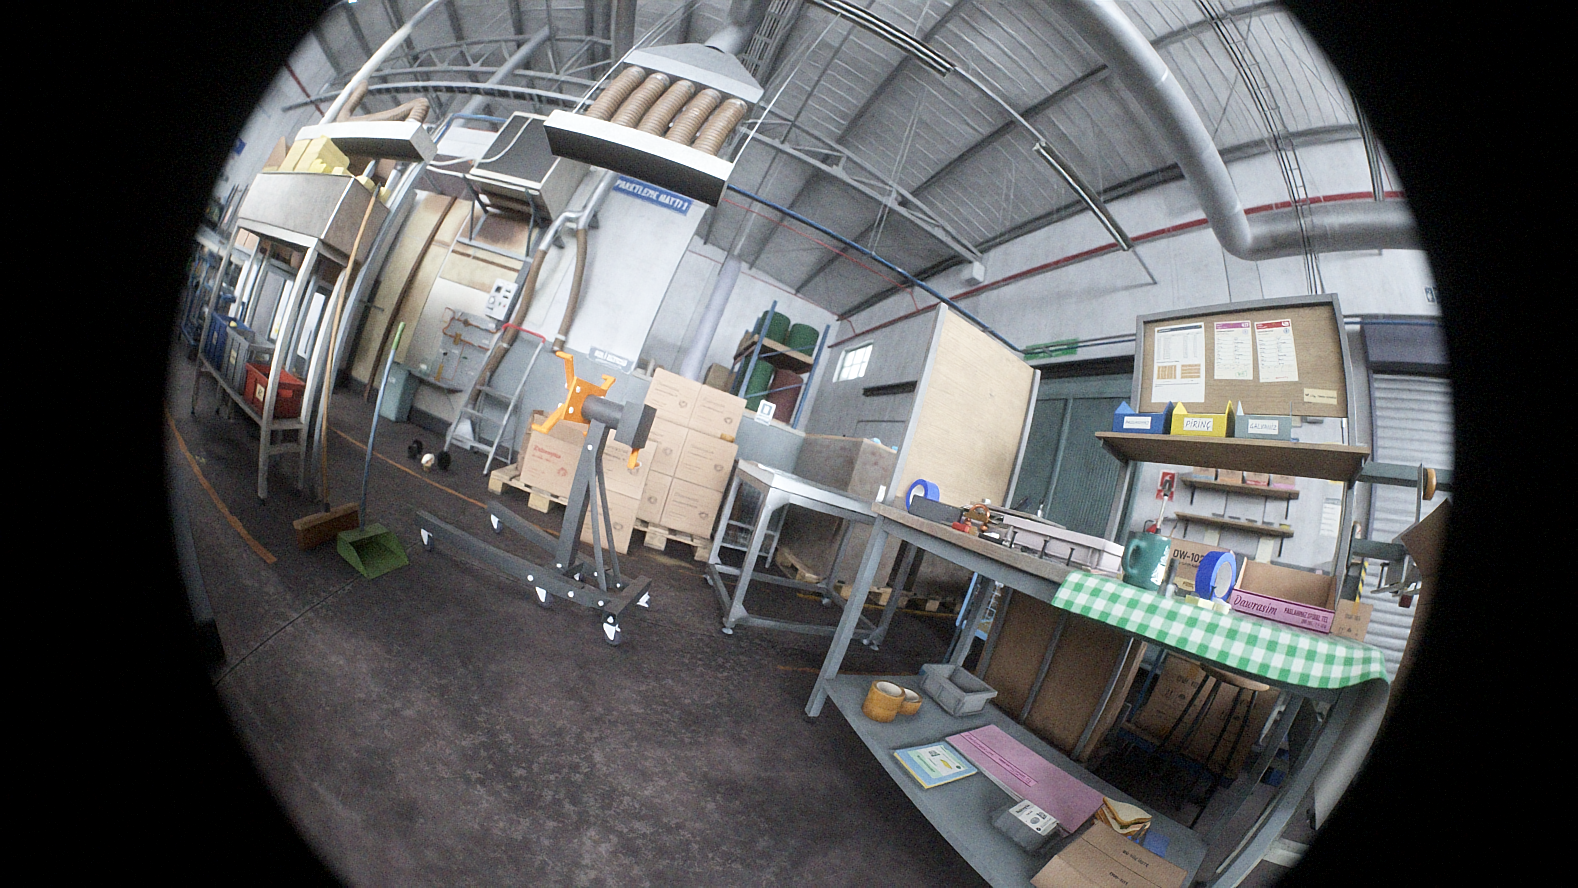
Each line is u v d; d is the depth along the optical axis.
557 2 2.586
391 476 1.415
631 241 3.288
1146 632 0.381
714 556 2.340
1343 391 0.326
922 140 4.616
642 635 1.384
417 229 2.342
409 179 0.805
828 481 3.146
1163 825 0.365
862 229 7.430
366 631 0.516
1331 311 0.346
